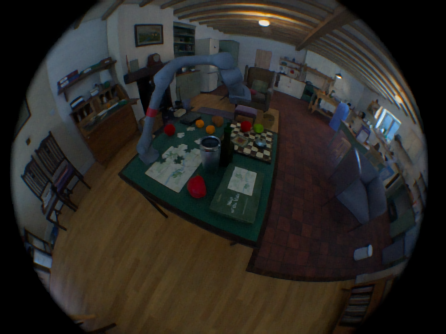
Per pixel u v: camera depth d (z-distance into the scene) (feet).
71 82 1.444
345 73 7.676
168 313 1.699
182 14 3.723
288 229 3.540
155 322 1.343
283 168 5.238
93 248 2.397
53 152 2.052
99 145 4.050
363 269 1.583
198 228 3.560
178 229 3.487
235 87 1.373
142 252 2.854
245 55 13.964
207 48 7.534
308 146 6.541
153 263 2.703
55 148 2.044
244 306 2.023
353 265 2.010
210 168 1.759
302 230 3.474
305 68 10.698
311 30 2.851
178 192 1.688
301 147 6.381
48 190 1.692
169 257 2.905
